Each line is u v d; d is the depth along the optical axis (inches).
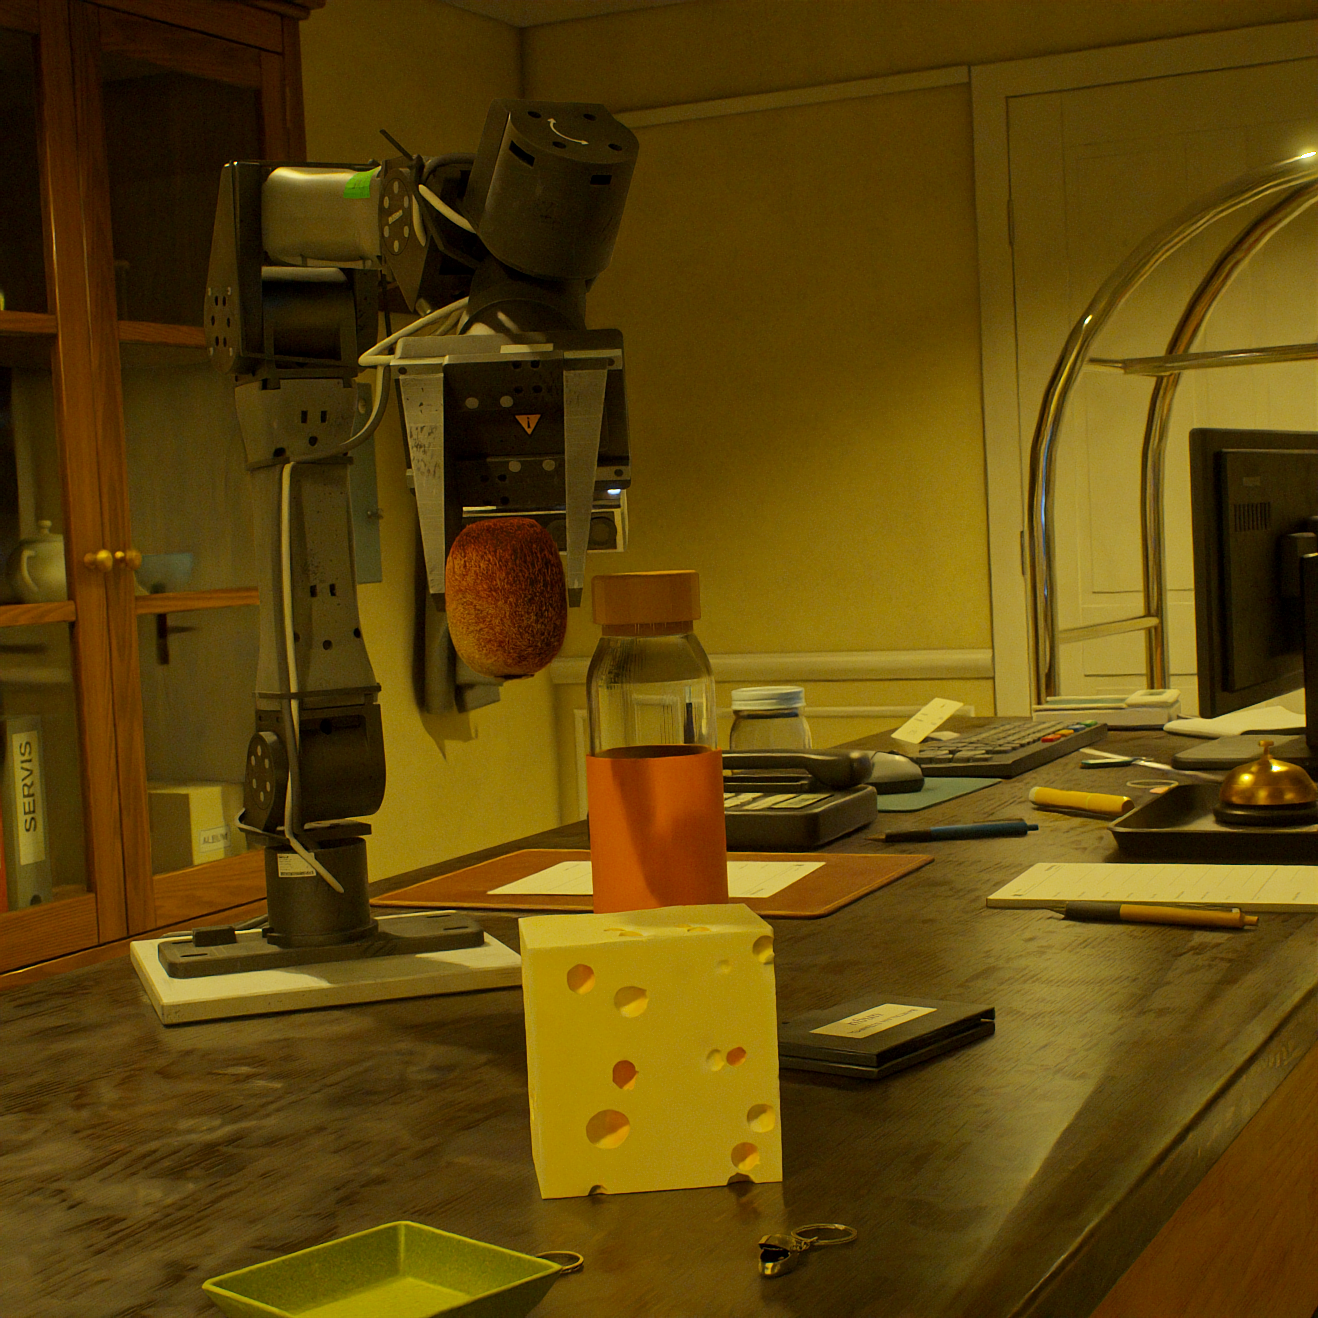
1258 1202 46.94
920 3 184.28
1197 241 175.82
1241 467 82.89
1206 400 176.40
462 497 40.37
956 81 183.08
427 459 38.54
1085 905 56.98
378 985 51.06
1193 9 174.90
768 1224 33.77
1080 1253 32.10
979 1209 33.99
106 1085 44.56
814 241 189.75
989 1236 32.72
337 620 53.18
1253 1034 44.08
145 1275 32.86
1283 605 87.49
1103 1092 40.33
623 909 45.14
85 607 123.34
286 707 51.97
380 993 51.08
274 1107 42.18
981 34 182.28
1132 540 179.56
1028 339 181.94
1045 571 125.32
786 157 190.29
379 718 53.38
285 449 52.59
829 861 67.68
